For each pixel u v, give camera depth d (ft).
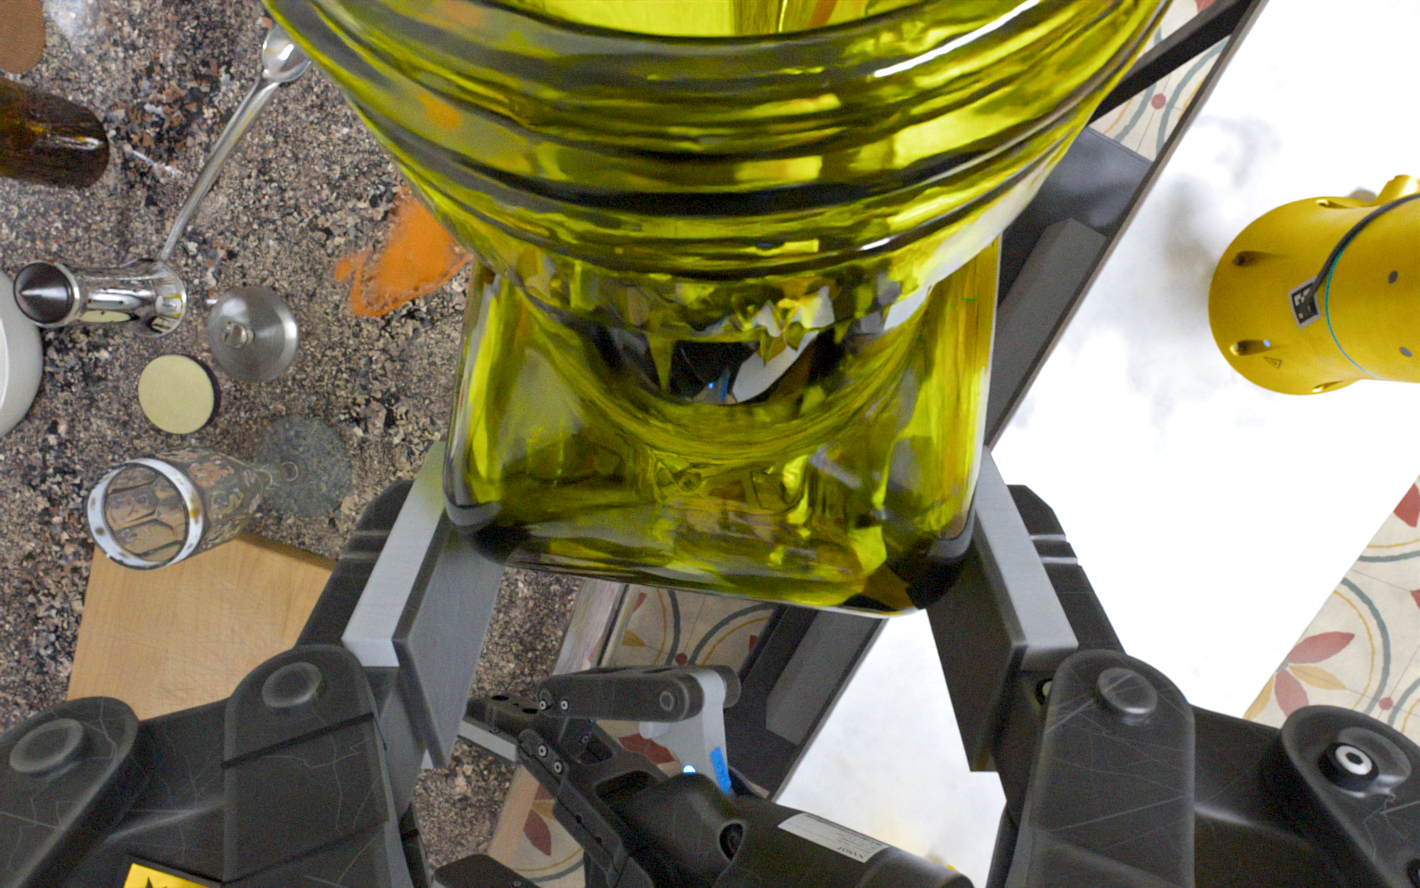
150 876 0.242
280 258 1.909
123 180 1.909
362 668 0.256
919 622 2.453
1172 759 0.232
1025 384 2.386
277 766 0.228
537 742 0.819
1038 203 3.890
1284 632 2.373
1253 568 2.352
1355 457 2.282
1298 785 0.230
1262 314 2.092
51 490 2.048
